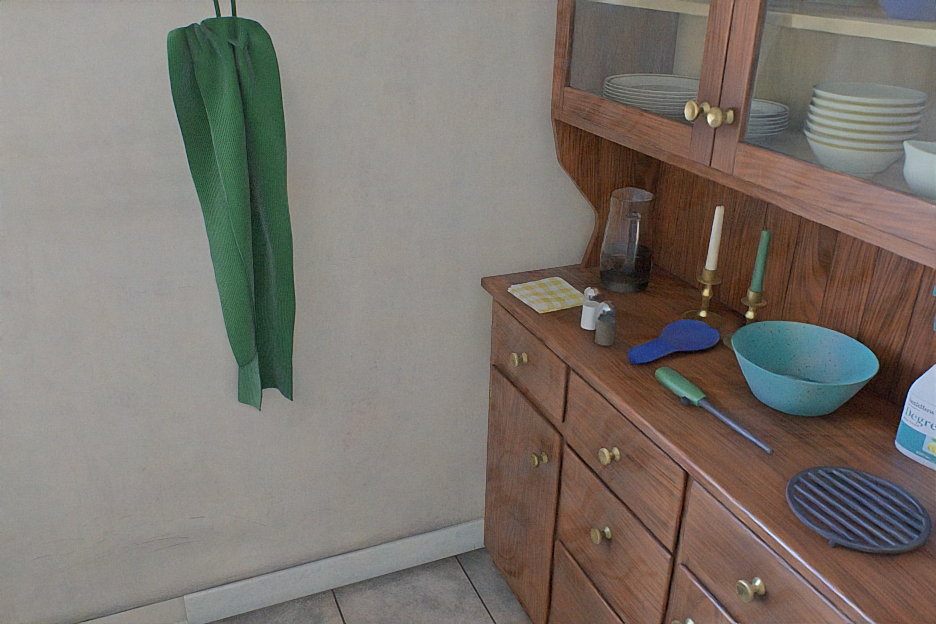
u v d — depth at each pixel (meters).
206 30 1.392
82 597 1.842
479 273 1.926
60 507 1.737
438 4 1.640
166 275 1.635
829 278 1.470
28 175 1.467
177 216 1.599
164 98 1.507
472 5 1.668
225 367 1.763
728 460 1.212
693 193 1.791
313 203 1.698
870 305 1.395
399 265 1.834
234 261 1.552
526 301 1.714
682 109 1.545
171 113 1.521
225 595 1.980
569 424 1.586
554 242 1.976
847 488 1.126
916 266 1.301
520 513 1.877
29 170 1.465
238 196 1.504
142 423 1.737
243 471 1.881
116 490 1.773
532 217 1.924
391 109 1.686
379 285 1.833
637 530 1.406
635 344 1.560
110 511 1.787
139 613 1.918
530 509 1.821
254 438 1.858
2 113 1.414
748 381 1.349
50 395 1.636
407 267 1.844
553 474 1.685
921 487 1.161
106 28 1.426
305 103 1.612
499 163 1.834
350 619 2.010
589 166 1.814
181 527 1.873
